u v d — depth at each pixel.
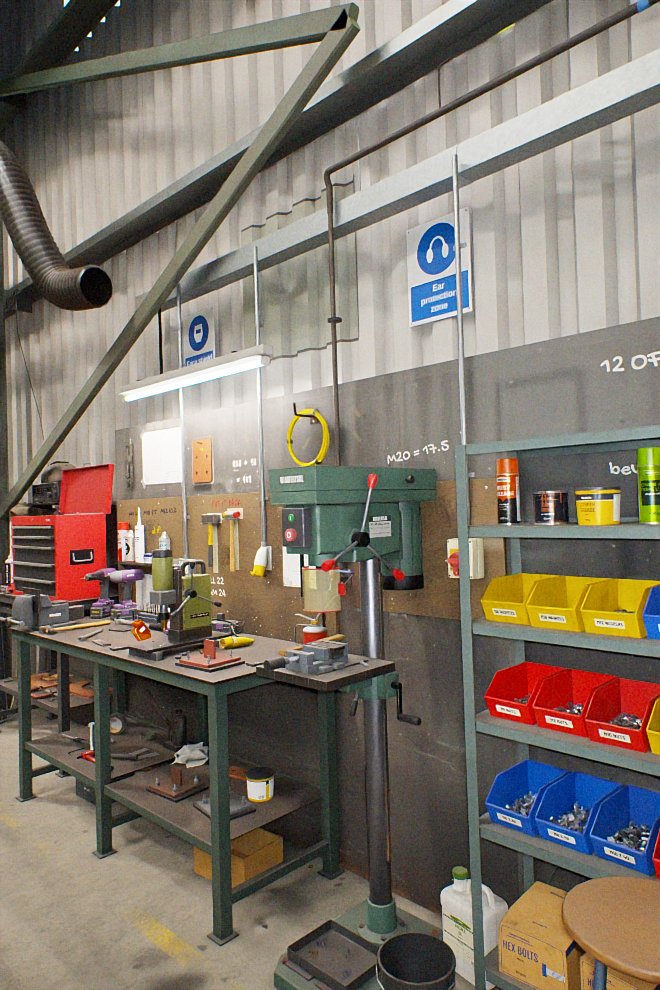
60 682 3.891
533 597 1.890
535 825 1.880
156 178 4.226
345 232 2.860
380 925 2.244
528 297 2.414
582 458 2.071
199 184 3.679
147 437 3.858
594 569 2.047
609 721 1.842
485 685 2.313
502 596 2.060
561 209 2.369
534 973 1.860
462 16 2.483
